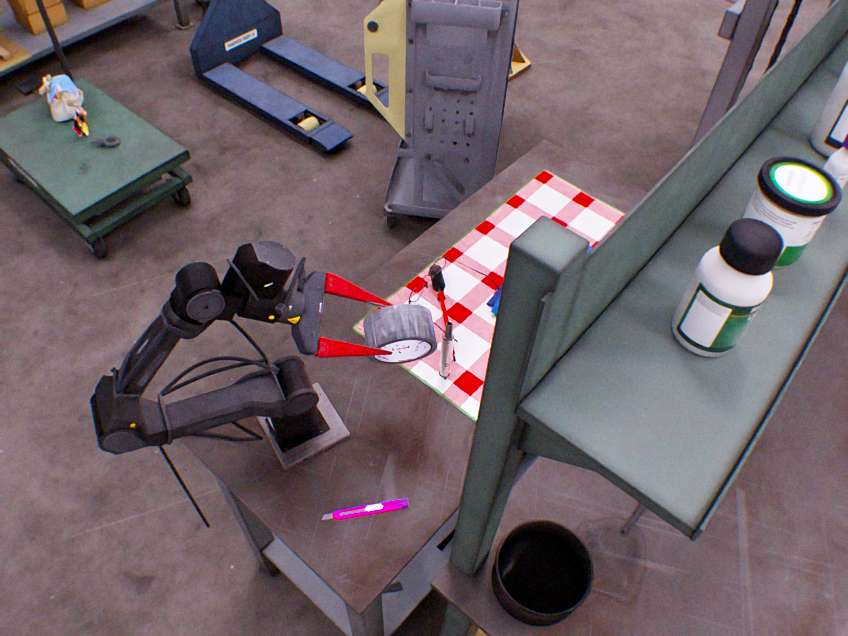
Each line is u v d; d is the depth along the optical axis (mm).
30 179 2402
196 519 1862
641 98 3267
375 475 1144
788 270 620
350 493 1122
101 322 2310
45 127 2569
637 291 599
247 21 3252
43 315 2325
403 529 1083
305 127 2945
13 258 2504
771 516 953
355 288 992
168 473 1951
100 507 1875
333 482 1134
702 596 880
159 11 3801
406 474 1146
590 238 1523
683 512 465
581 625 857
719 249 495
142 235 2590
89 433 2028
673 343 562
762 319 580
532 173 1670
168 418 1005
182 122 3075
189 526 1848
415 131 2254
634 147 3003
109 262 2495
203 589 1737
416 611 1714
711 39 3696
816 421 1058
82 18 3368
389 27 1972
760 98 646
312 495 1118
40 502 1877
